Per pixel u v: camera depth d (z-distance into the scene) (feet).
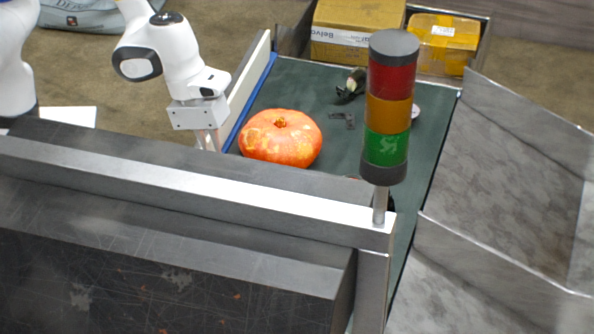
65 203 5.812
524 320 9.150
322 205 5.629
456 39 11.503
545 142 10.448
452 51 11.420
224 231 5.686
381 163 5.251
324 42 11.625
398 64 4.940
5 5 9.095
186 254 5.568
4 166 5.919
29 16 9.206
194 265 5.516
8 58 8.984
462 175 9.842
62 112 10.275
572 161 10.485
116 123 14.427
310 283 5.443
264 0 16.466
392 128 5.136
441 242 8.966
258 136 9.485
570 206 10.253
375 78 5.021
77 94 14.839
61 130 6.226
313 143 9.531
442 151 9.909
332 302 5.375
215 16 16.158
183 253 5.572
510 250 9.559
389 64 4.943
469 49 11.382
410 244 9.174
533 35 15.799
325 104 10.315
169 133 14.302
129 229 5.685
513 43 15.806
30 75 9.399
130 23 9.074
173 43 8.675
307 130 9.538
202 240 5.638
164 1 16.242
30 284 5.701
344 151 9.855
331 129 10.064
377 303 5.775
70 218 5.734
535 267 9.574
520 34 15.843
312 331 5.420
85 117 10.229
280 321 5.446
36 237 5.649
